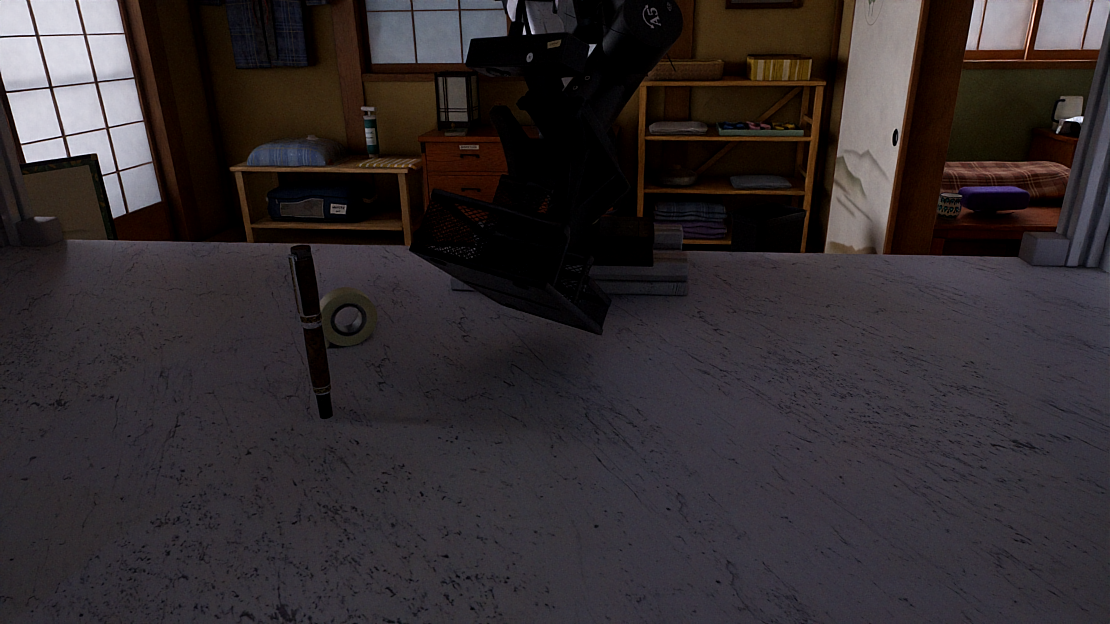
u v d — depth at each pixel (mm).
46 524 454
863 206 3119
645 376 634
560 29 857
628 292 821
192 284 876
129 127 3815
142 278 900
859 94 3236
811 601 387
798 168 4014
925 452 518
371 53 4219
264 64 4130
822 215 4034
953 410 573
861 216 3144
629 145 4147
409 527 448
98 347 706
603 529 444
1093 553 418
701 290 835
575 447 530
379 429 557
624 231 868
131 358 682
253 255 984
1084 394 594
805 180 4097
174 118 4024
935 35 2534
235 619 380
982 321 739
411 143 4300
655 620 376
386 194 4437
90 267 944
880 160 2904
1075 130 3523
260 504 471
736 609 382
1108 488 475
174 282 884
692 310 777
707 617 377
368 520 454
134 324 760
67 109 3408
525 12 839
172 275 909
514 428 556
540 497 474
